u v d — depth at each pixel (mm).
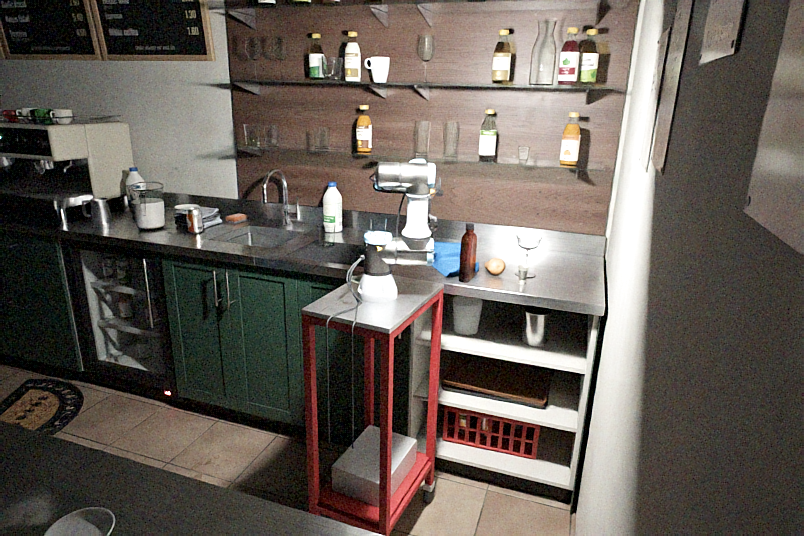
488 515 2060
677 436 563
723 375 432
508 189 2369
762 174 386
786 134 349
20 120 2772
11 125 2581
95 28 2843
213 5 2611
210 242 2368
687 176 700
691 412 518
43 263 2664
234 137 2787
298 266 2124
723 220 494
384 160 2505
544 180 2307
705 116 636
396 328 1527
